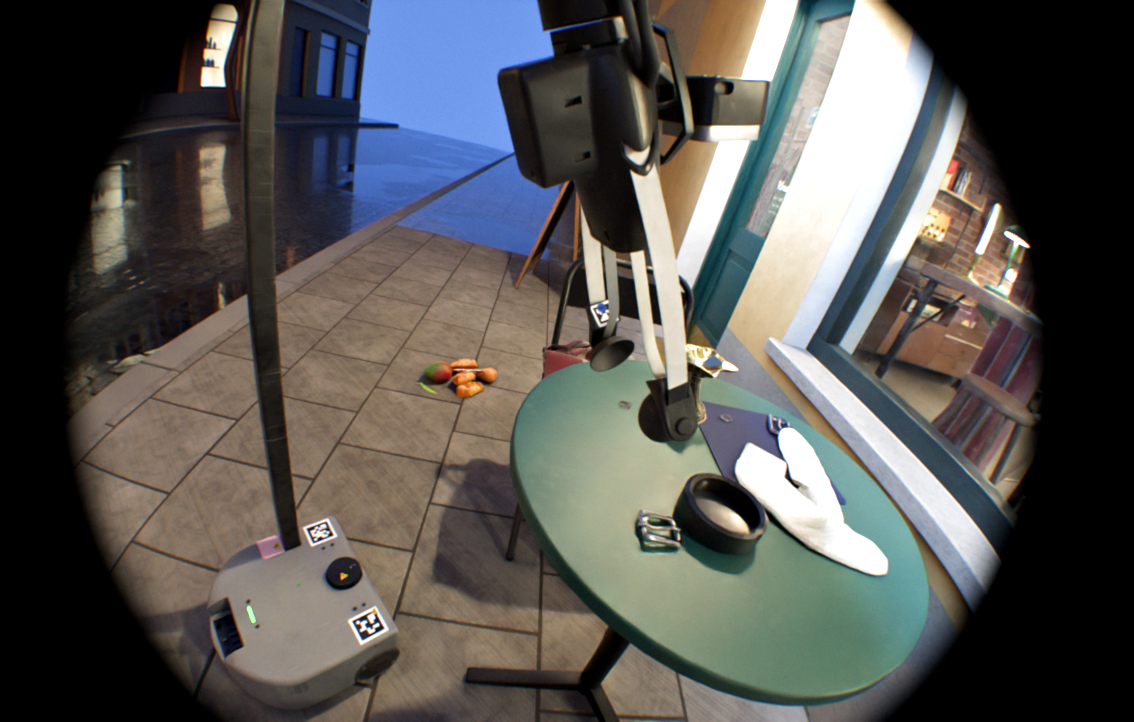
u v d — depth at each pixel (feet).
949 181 10.290
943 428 6.427
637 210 0.679
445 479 4.564
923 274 4.131
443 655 3.024
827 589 1.415
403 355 6.490
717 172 8.083
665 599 1.259
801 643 1.203
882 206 4.041
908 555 1.655
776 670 1.111
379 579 3.417
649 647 1.138
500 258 12.146
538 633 3.363
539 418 1.913
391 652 2.734
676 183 9.928
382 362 6.201
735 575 1.396
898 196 3.837
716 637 1.176
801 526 1.620
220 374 5.041
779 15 6.690
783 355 4.596
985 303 3.327
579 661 3.224
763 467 1.930
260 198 1.767
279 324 6.376
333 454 4.461
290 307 6.909
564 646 3.307
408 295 8.450
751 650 1.157
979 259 3.664
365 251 10.050
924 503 2.629
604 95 0.580
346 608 2.658
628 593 1.251
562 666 3.160
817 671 1.124
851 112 4.214
